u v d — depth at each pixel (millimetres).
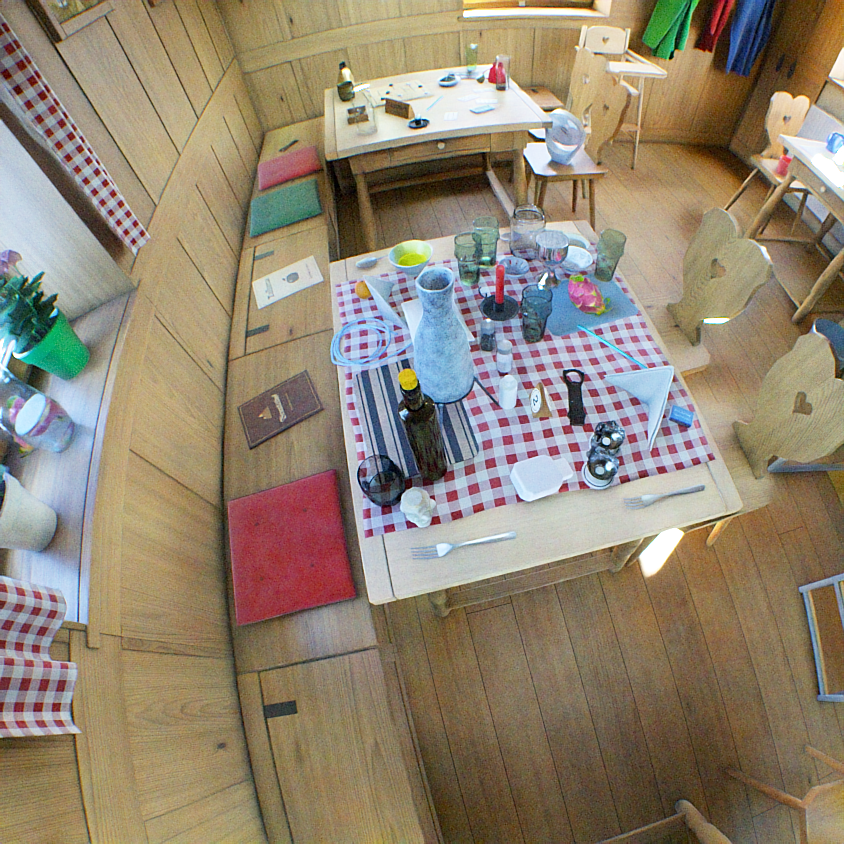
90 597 582
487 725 1394
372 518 815
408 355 935
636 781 1323
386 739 965
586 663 1454
